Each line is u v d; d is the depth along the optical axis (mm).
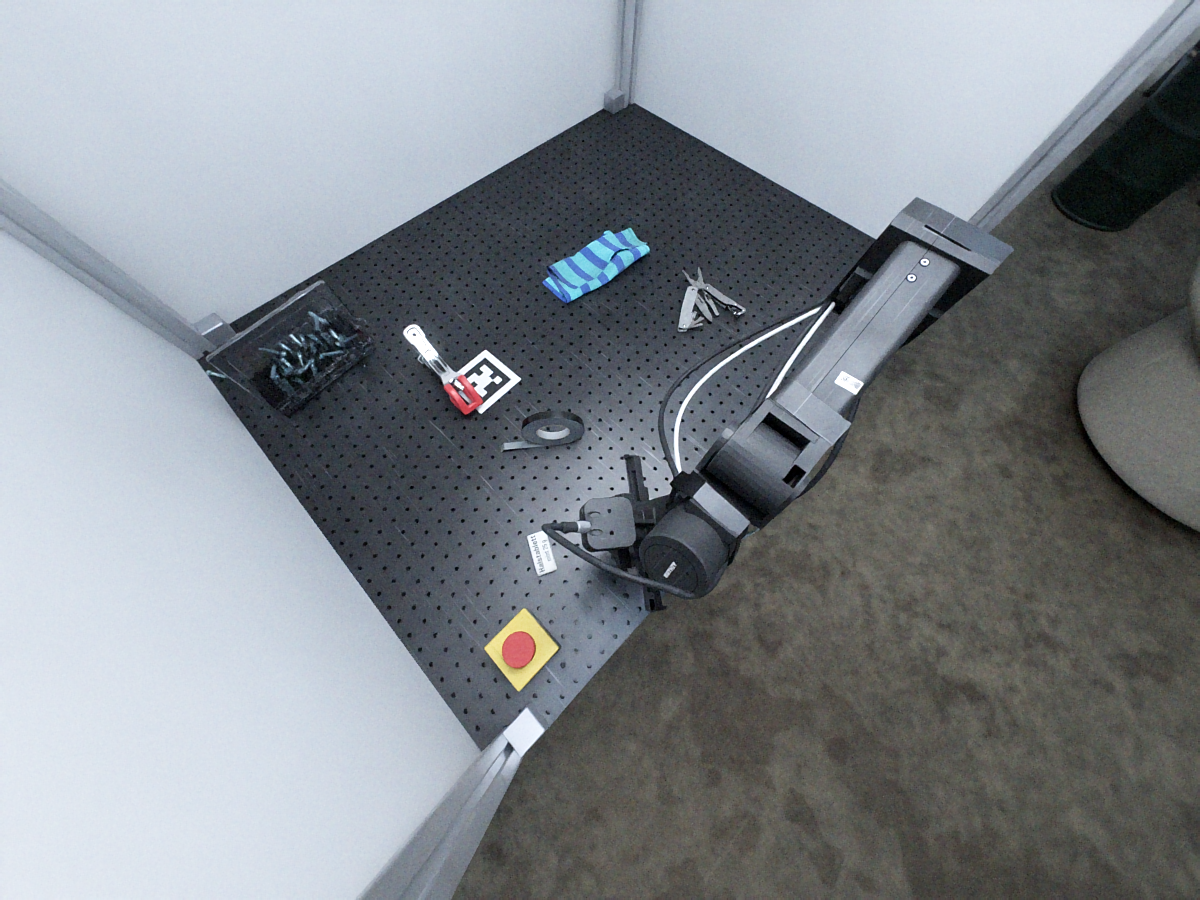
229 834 211
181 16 523
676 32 918
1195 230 2012
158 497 368
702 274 855
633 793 1104
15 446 281
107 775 187
